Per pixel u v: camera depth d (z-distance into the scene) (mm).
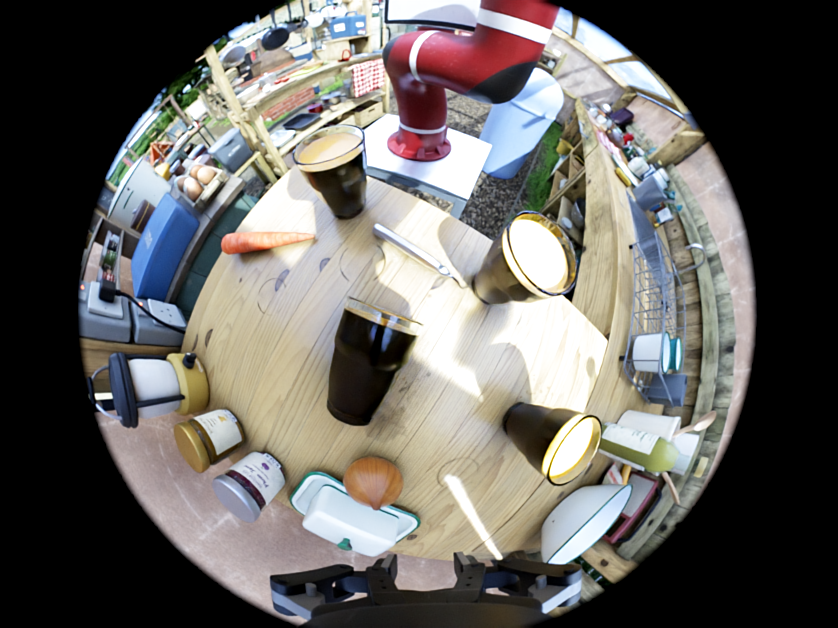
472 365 238
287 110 1397
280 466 181
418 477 208
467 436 223
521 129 847
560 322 260
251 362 210
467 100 1707
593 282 388
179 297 233
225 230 298
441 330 242
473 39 74
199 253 252
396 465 209
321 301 234
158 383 90
